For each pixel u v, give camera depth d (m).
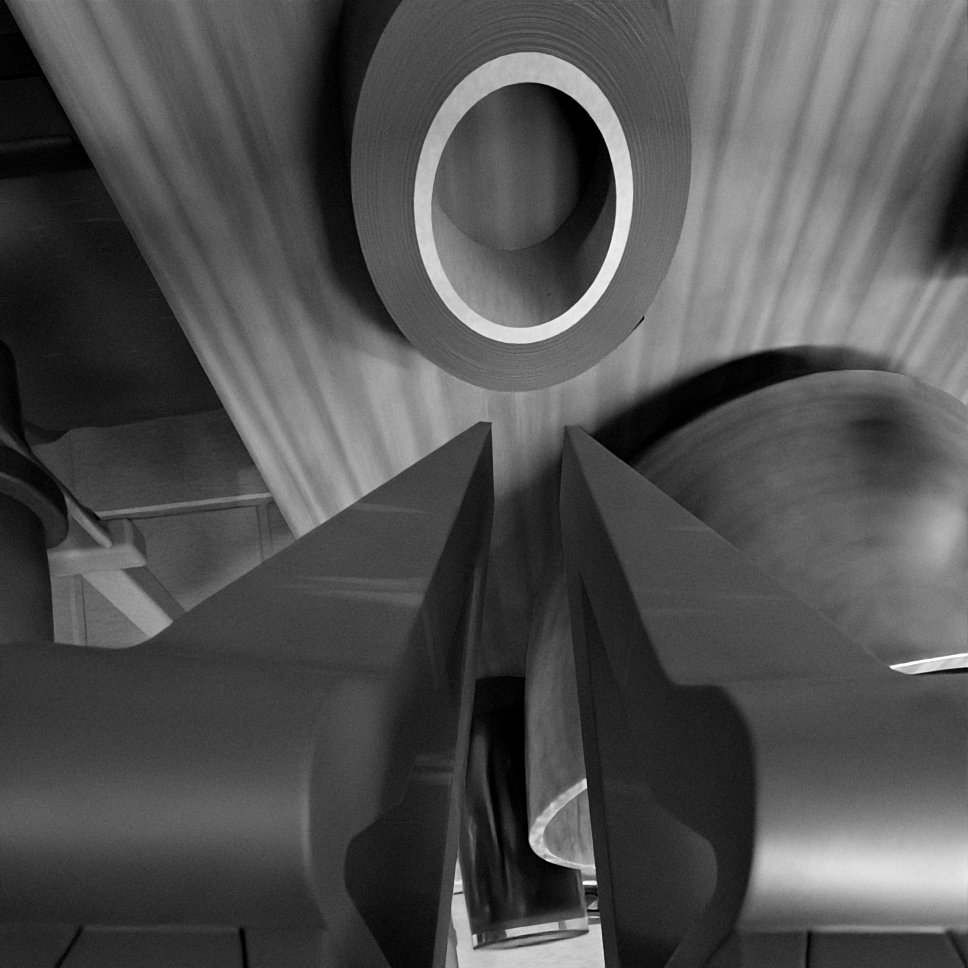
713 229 0.132
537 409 0.166
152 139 0.106
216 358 0.142
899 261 0.144
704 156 0.120
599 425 0.174
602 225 0.118
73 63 0.097
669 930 0.074
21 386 0.482
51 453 0.639
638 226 0.114
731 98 0.113
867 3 0.104
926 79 0.114
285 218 0.119
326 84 0.103
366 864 0.072
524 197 0.122
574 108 0.111
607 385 0.163
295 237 0.123
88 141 0.106
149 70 0.099
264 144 0.109
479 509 0.073
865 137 0.121
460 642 0.074
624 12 0.089
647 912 0.074
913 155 0.125
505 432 0.172
